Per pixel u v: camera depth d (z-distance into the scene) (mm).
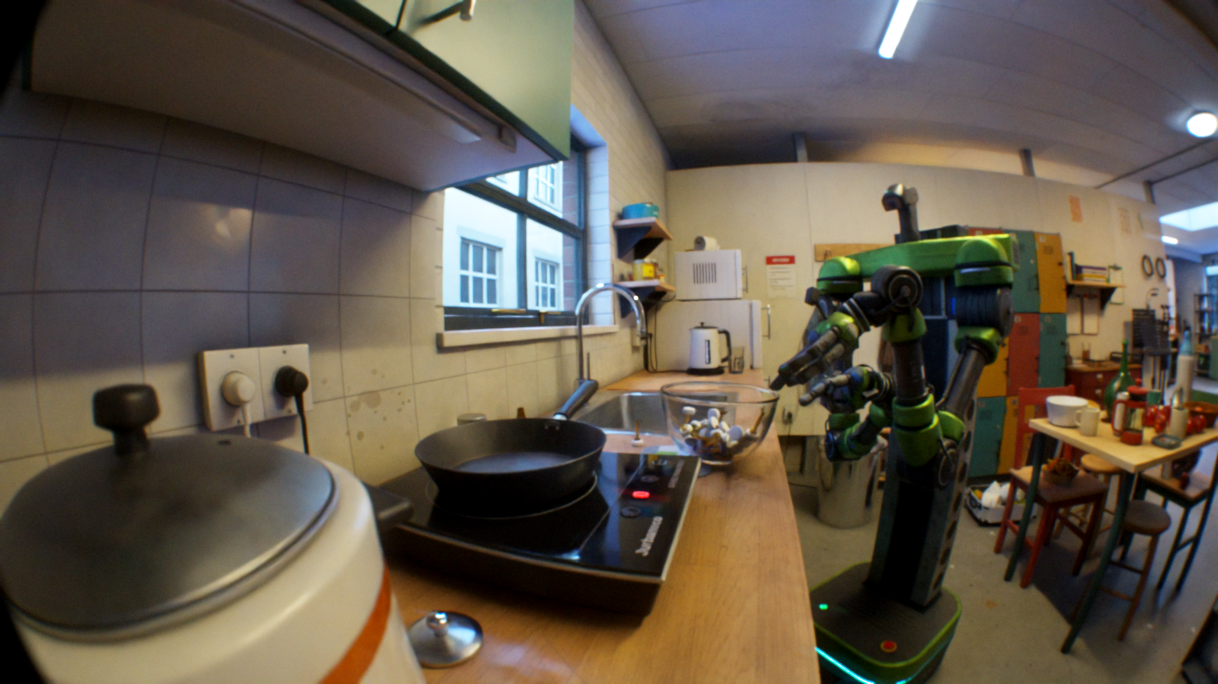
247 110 268
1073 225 1929
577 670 230
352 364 519
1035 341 1874
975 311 668
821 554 1715
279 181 377
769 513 472
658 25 1528
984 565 1257
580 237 1649
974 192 2229
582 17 1350
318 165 435
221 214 302
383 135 424
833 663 853
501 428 571
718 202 2798
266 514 100
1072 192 1899
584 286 1686
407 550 339
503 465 505
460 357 774
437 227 711
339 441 486
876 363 2543
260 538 89
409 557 340
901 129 2305
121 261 178
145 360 214
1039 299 1846
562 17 538
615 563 289
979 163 2550
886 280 536
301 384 368
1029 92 1364
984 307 646
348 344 513
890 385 716
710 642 256
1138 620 401
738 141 2843
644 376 1866
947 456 555
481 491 367
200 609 52
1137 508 601
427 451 453
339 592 100
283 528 101
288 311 412
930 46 1340
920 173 2354
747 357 2022
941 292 902
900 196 832
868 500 1903
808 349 547
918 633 787
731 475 614
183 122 220
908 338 541
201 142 253
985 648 798
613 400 1335
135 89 128
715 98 2214
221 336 315
